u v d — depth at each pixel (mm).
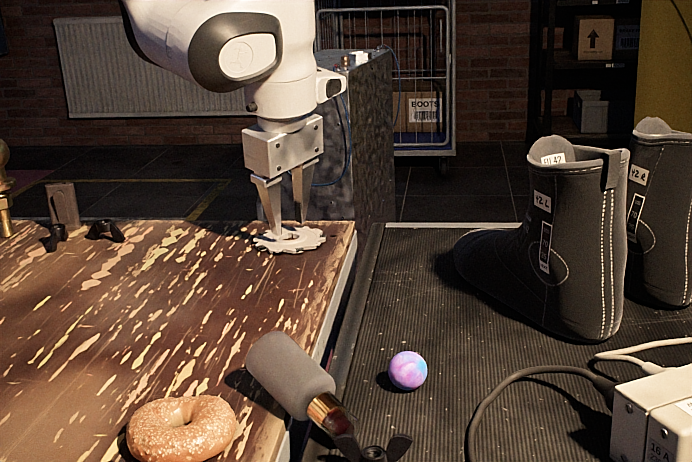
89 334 856
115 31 4691
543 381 748
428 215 3552
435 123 4238
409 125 4262
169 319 882
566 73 4569
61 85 4955
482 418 695
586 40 3909
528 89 4627
